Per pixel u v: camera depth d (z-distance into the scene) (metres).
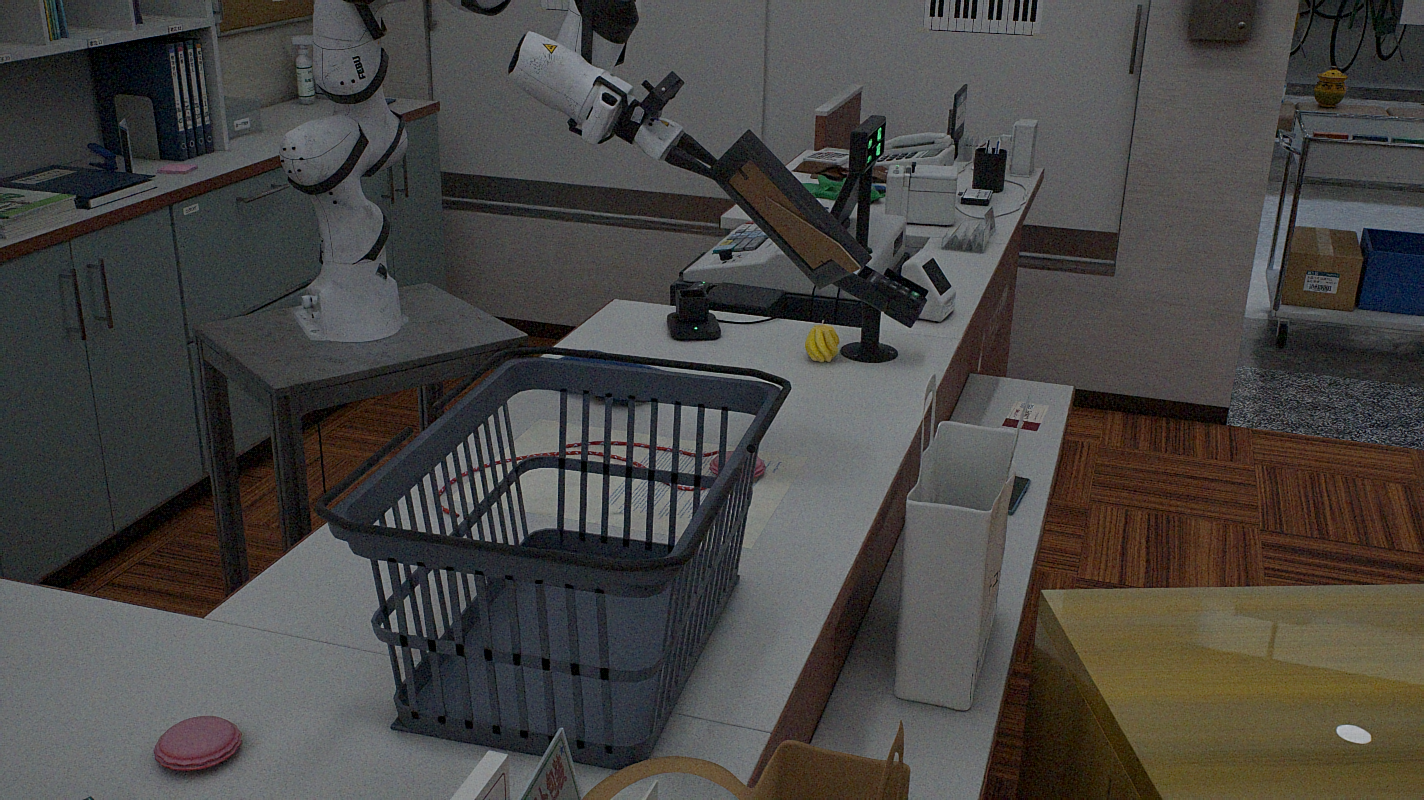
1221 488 4.092
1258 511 3.955
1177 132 4.276
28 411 3.178
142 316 3.497
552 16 4.790
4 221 3.081
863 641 2.064
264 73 4.584
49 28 3.361
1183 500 4.013
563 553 1.218
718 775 1.206
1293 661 1.830
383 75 2.392
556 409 2.187
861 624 2.109
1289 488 4.100
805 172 3.759
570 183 4.986
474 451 2.034
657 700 1.337
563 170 4.977
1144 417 4.586
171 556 3.604
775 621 1.607
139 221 3.442
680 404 1.664
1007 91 4.435
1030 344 4.646
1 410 3.102
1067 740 1.882
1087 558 3.677
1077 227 4.515
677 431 1.673
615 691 1.462
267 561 3.587
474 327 2.593
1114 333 4.547
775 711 1.442
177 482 3.711
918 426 2.150
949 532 1.819
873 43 4.512
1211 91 4.206
